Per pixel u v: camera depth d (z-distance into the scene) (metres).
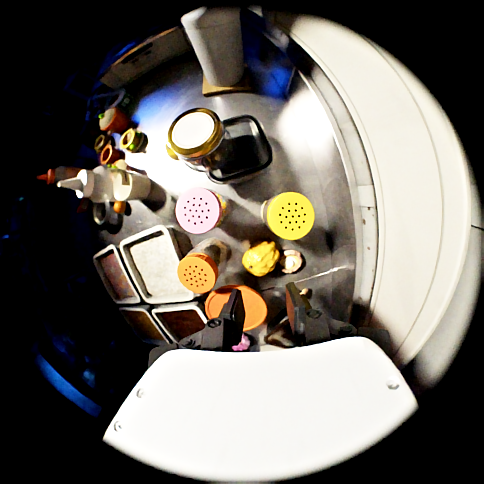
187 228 0.179
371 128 0.065
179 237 0.307
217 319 0.084
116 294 0.354
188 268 0.193
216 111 0.224
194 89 0.202
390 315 0.091
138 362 2.285
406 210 0.064
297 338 0.081
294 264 0.292
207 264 0.190
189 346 0.064
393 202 0.078
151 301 0.316
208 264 0.190
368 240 0.174
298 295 0.090
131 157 0.256
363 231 0.183
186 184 0.274
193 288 0.202
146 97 0.200
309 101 0.148
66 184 0.085
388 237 0.094
